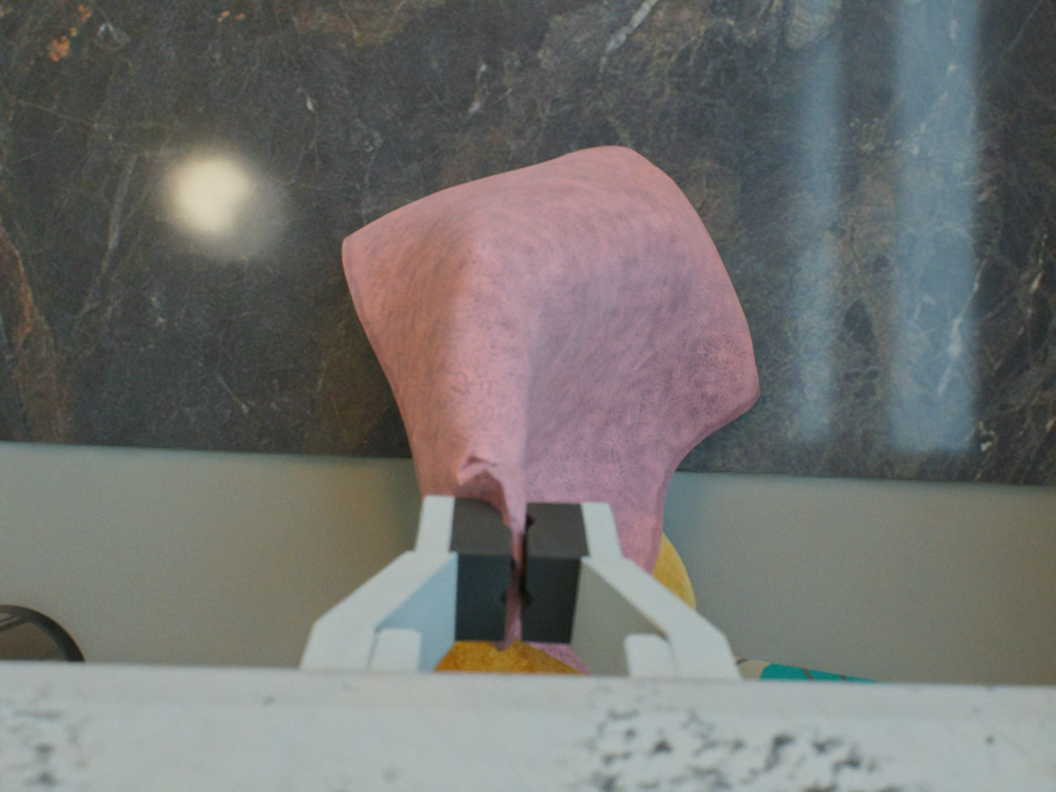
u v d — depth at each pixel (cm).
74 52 27.8
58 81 27.7
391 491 26.9
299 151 27.3
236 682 7.6
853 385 26.4
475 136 27.2
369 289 21.6
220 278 27.2
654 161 26.9
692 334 24.1
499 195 19.1
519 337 15.0
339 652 9.0
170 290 27.2
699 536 26.5
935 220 26.5
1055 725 7.8
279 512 27.0
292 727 7.1
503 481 11.9
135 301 27.3
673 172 26.9
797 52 27.0
